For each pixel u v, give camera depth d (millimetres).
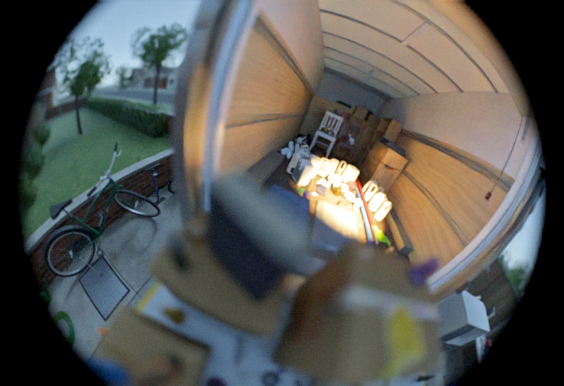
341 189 1802
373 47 1235
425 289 334
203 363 198
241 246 280
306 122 3985
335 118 3002
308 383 299
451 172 959
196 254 435
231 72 504
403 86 1866
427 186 1315
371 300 291
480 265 353
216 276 402
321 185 1809
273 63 864
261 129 1334
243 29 379
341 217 1424
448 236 805
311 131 4074
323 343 246
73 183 1073
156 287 479
